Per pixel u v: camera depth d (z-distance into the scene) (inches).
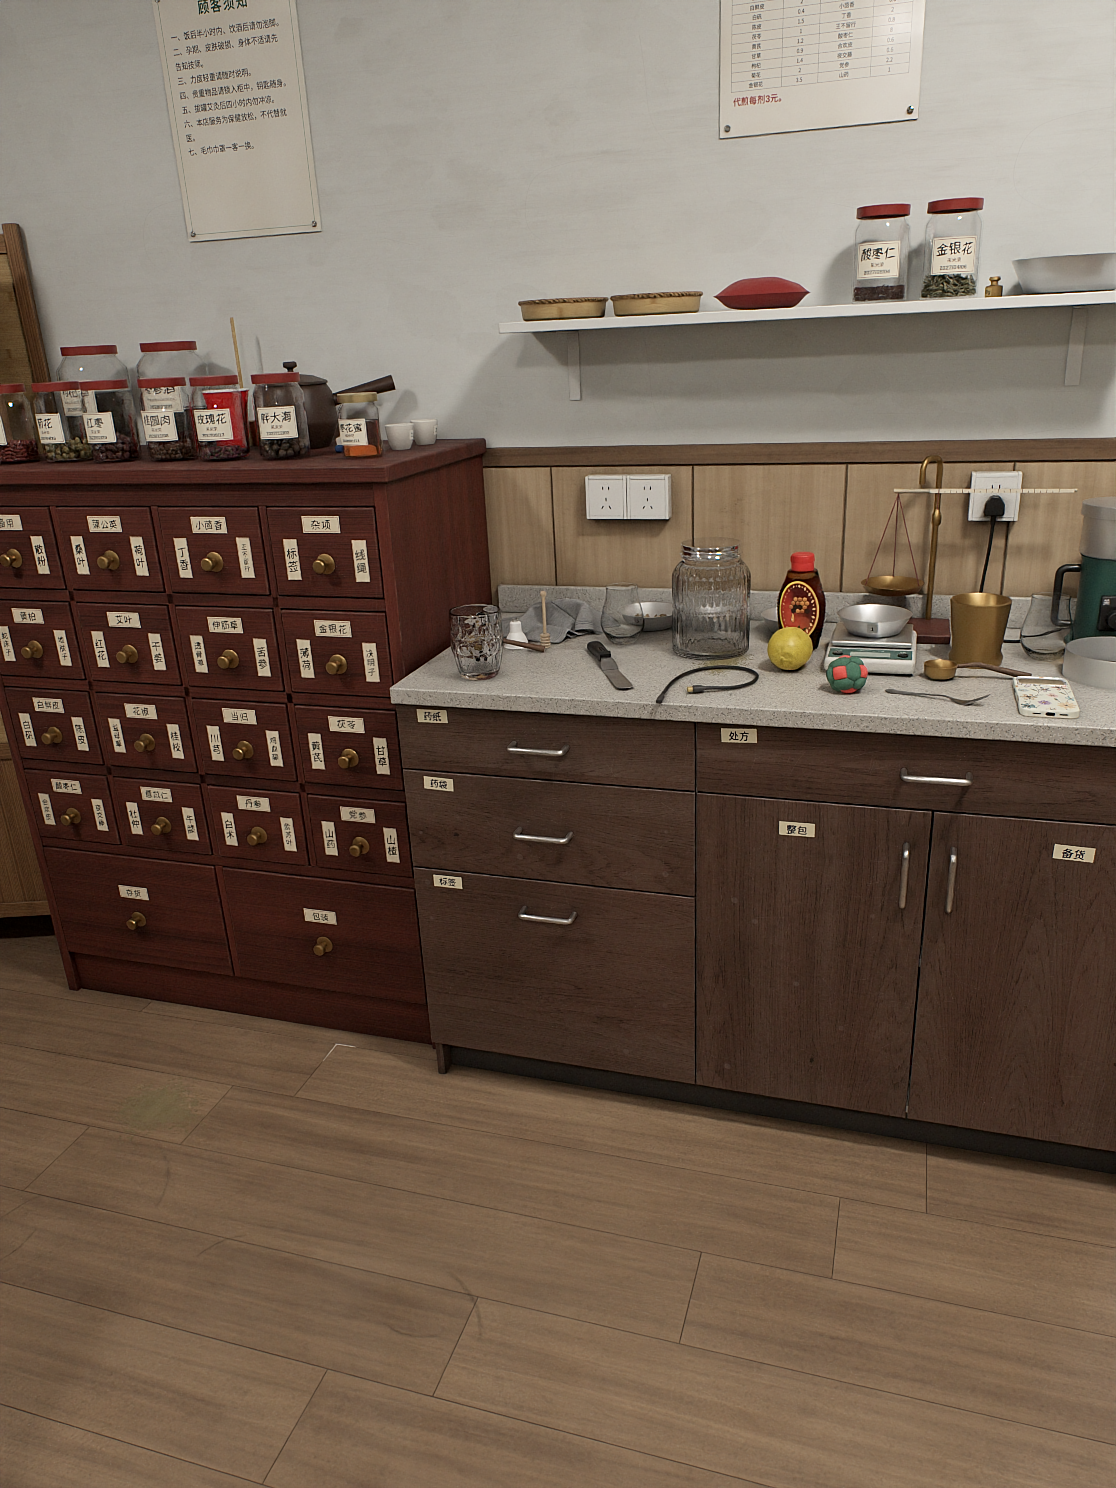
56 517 83.53
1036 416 77.06
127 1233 73.80
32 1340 66.10
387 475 73.43
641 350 83.55
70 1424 60.78
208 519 79.30
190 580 81.73
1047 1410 58.93
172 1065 90.98
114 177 91.32
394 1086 87.10
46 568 85.35
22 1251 72.73
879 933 71.26
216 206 89.39
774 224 77.67
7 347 98.29
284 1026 95.48
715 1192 74.87
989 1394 59.96
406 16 80.01
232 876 91.17
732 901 73.69
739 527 86.02
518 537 91.91
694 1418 59.42
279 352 92.54
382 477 73.49
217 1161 79.96
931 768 66.22
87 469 80.44
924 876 68.88
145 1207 75.98
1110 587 72.27
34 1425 60.82
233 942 94.10
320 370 92.01
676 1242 70.93
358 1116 83.91
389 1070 89.04
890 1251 69.45
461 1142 80.68
